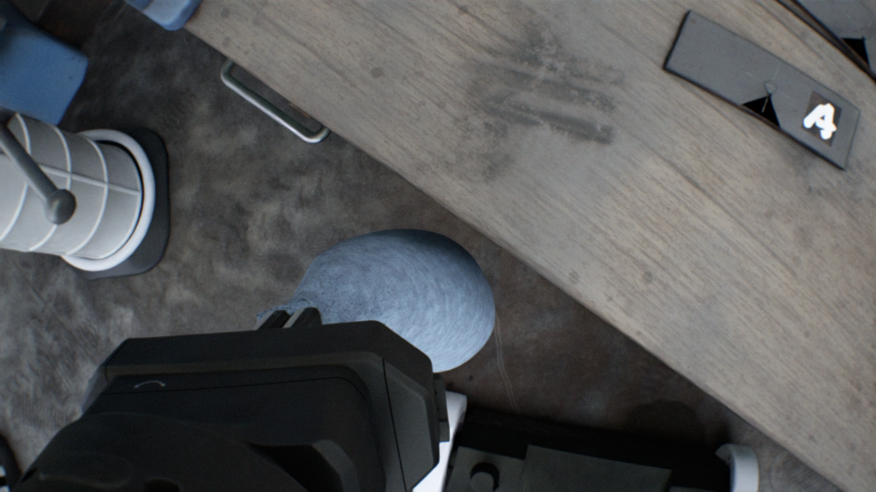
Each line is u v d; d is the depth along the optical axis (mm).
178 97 1328
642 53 330
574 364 1154
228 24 370
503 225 334
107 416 113
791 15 318
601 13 335
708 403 1109
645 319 319
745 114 319
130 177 1231
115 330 1305
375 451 171
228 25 370
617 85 331
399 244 436
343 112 352
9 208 864
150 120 1335
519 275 1184
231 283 1268
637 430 1125
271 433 139
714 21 325
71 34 337
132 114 1345
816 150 305
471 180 338
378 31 354
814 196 309
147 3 363
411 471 182
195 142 1310
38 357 1341
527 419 1095
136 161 1287
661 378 1127
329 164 1257
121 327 1303
